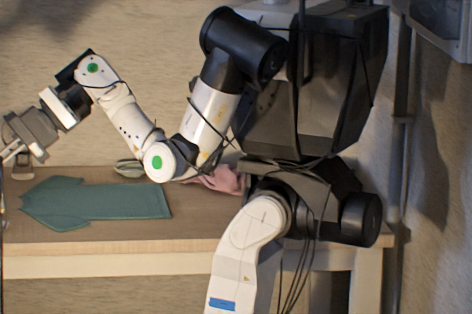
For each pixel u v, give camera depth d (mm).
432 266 3111
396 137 3245
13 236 3120
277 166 2816
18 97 3591
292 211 2836
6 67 3564
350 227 2793
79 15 3555
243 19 2601
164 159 2673
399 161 3262
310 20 2678
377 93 3568
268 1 2789
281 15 2689
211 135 2648
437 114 3059
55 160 3654
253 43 2559
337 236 2819
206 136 2647
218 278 2969
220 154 2724
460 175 2905
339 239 2825
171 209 3339
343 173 2861
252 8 2737
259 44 2555
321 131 2724
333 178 2819
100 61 2796
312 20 2676
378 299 3277
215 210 3342
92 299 3780
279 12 2697
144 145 2740
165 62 3625
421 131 3182
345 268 3262
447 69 2983
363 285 3261
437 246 3072
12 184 3488
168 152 2667
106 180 3545
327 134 2720
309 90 2715
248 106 2765
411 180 3269
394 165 3264
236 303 2964
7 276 3138
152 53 3613
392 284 3350
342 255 3252
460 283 2914
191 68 3640
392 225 3306
